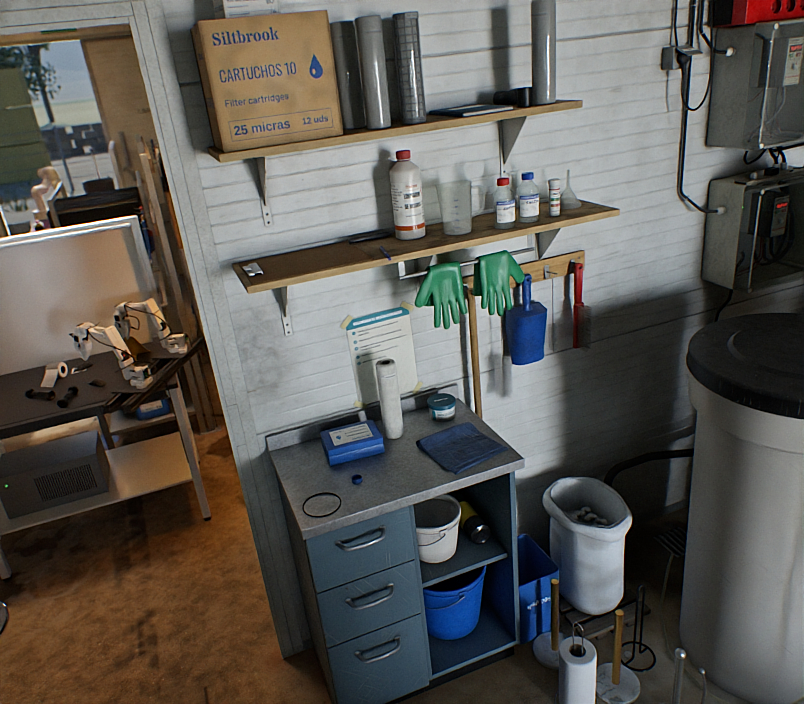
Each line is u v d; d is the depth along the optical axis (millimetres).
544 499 2367
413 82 1624
